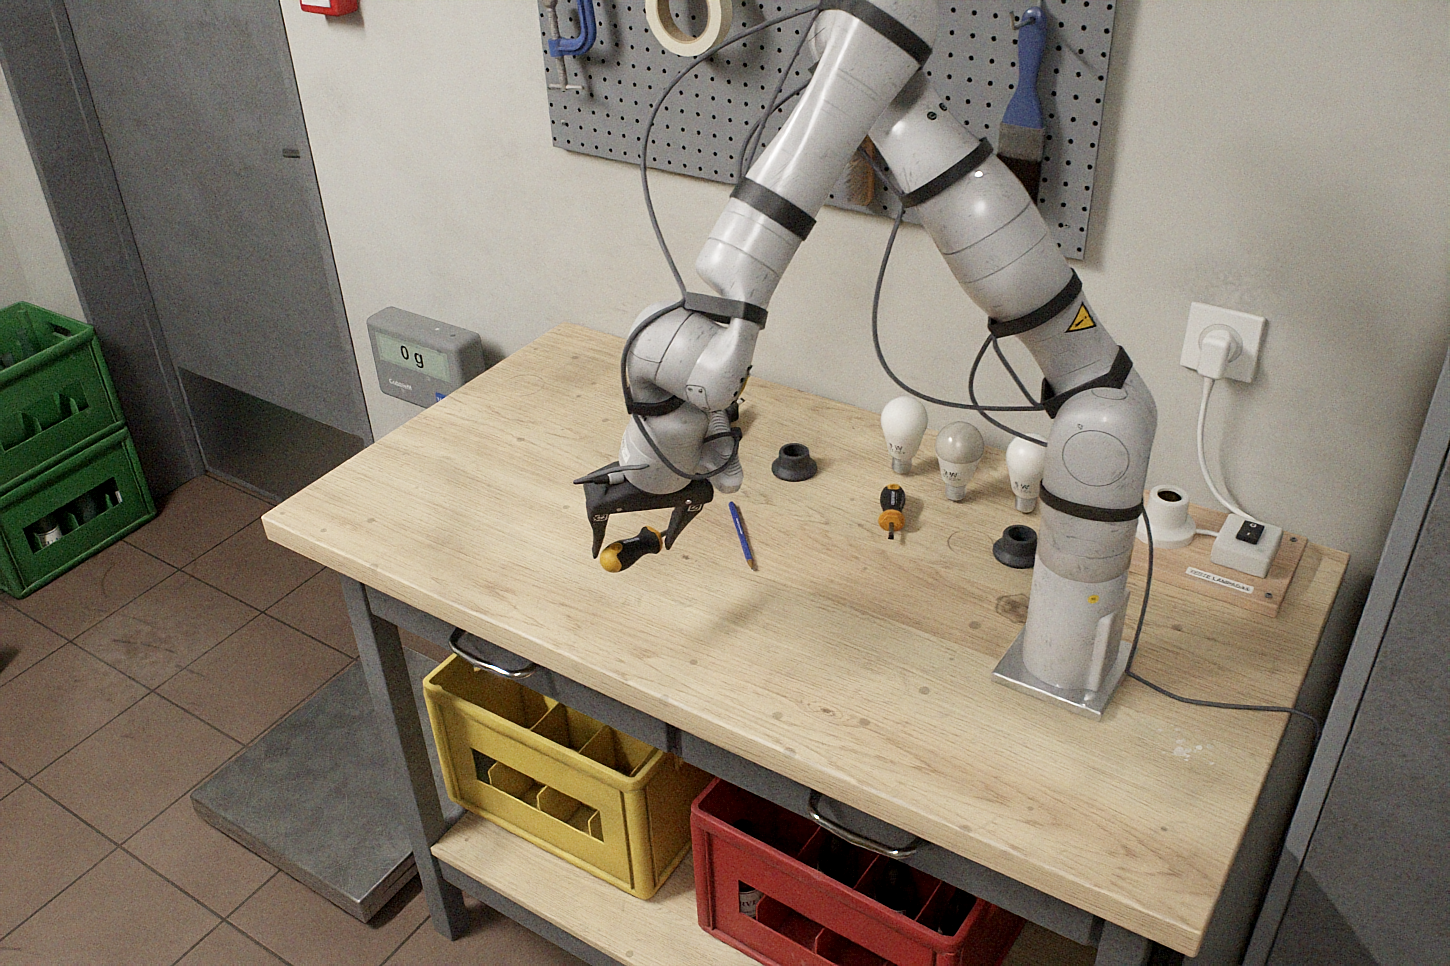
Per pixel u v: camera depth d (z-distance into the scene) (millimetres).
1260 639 1380
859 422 1769
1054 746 1261
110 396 2965
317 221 2283
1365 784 1113
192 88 2552
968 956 1617
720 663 1375
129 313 3022
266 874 2258
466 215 2060
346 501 1646
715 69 1633
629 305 1960
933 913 1780
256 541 3086
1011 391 1659
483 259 2090
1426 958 1171
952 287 1630
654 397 1103
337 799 2297
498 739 1886
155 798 2411
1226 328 1445
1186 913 1094
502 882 1937
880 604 1449
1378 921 1180
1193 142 1369
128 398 3088
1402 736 1068
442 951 2119
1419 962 1177
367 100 2052
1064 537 1211
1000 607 1438
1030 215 1097
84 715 2601
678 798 1889
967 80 1453
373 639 1745
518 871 1953
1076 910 1233
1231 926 1919
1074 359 1182
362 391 2475
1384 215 1297
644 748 2035
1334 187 1311
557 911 1890
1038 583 1271
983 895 1299
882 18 1010
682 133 1713
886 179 1132
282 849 2205
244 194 2634
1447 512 950
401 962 2103
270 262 2704
